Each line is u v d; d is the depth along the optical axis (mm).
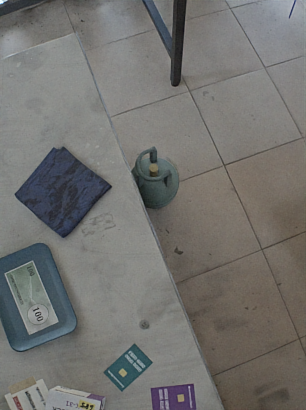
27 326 921
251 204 1996
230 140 2090
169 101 2155
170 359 904
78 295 945
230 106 2145
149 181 1722
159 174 1831
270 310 1855
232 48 2248
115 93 2172
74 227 983
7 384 888
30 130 1063
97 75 2205
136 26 2295
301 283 1886
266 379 1767
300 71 2206
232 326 1837
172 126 2115
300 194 2008
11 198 1012
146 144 2088
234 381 1768
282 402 1736
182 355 906
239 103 2150
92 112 1075
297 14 2322
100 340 917
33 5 2356
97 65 2223
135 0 2352
